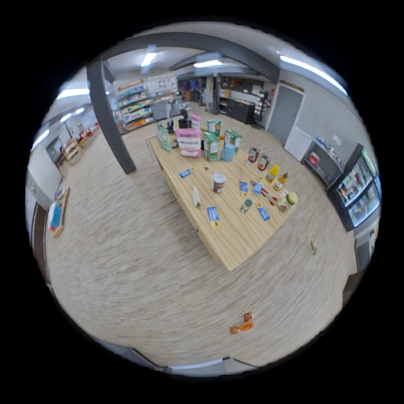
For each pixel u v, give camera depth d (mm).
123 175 1935
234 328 643
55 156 2529
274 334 412
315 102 982
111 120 996
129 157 1708
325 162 1785
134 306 768
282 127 2687
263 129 3303
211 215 635
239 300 900
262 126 3329
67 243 980
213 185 686
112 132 1156
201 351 385
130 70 1238
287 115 2221
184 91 5503
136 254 1184
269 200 680
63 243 932
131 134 3085
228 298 928
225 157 875
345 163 1042
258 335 493
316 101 923
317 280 778
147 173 1934
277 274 1028
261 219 630
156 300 880
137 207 1553
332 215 1411
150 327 606
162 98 2959
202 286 1023
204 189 744
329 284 585
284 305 728
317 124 1421
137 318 657
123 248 1204
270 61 766
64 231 1098
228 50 613
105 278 900
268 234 577
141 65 1143
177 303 887
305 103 1322
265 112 2821
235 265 495
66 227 1168
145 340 404
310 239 1222
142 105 2641
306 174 2075
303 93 1110
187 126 1077
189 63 1373
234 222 623
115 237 1273
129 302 787
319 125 1376
